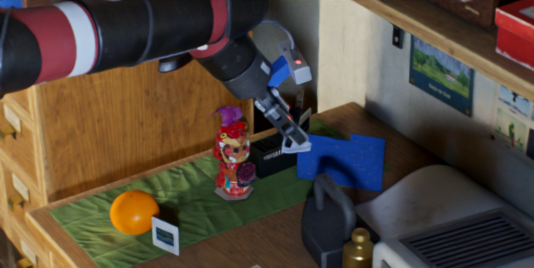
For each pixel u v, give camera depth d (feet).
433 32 5.437
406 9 5.629
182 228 6.710
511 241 4.793
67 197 7.298
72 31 4.787
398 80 7.474
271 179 7.129
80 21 4.823
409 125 7.511
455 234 4.872
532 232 4.870
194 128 7.622
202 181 7.109
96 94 7.106
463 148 7.133
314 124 7.668
